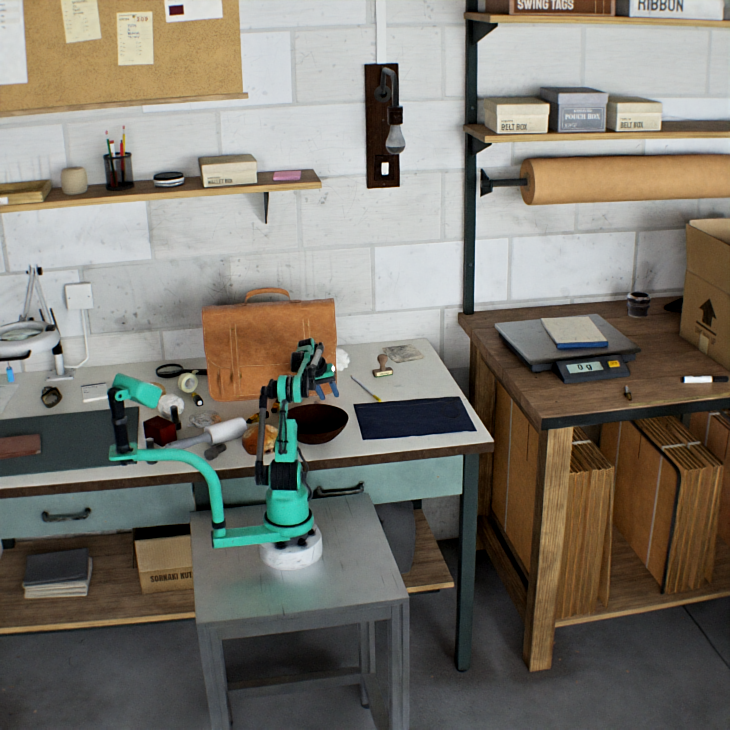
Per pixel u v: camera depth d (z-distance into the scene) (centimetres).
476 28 269.6
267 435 238.3
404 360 294.2
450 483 249.7
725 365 263.3
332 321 263.5
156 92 265.9
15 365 289.7
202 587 202.6
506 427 307.1
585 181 281.6
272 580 205.1
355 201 290.9
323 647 288.6
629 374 259.3
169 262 287.0
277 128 277.9
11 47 252.8
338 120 280.3
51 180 270.8
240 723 257.2
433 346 314.1
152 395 194.9
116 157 259.5
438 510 338.8
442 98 283.7
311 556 209.8
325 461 237.0
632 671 273.4
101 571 294.3
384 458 239.7
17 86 257.4
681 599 278.7
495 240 304.1
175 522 239.0
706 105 299.7
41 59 255.9
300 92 275.1
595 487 257.7
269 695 268.2
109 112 266.8
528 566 294.9
